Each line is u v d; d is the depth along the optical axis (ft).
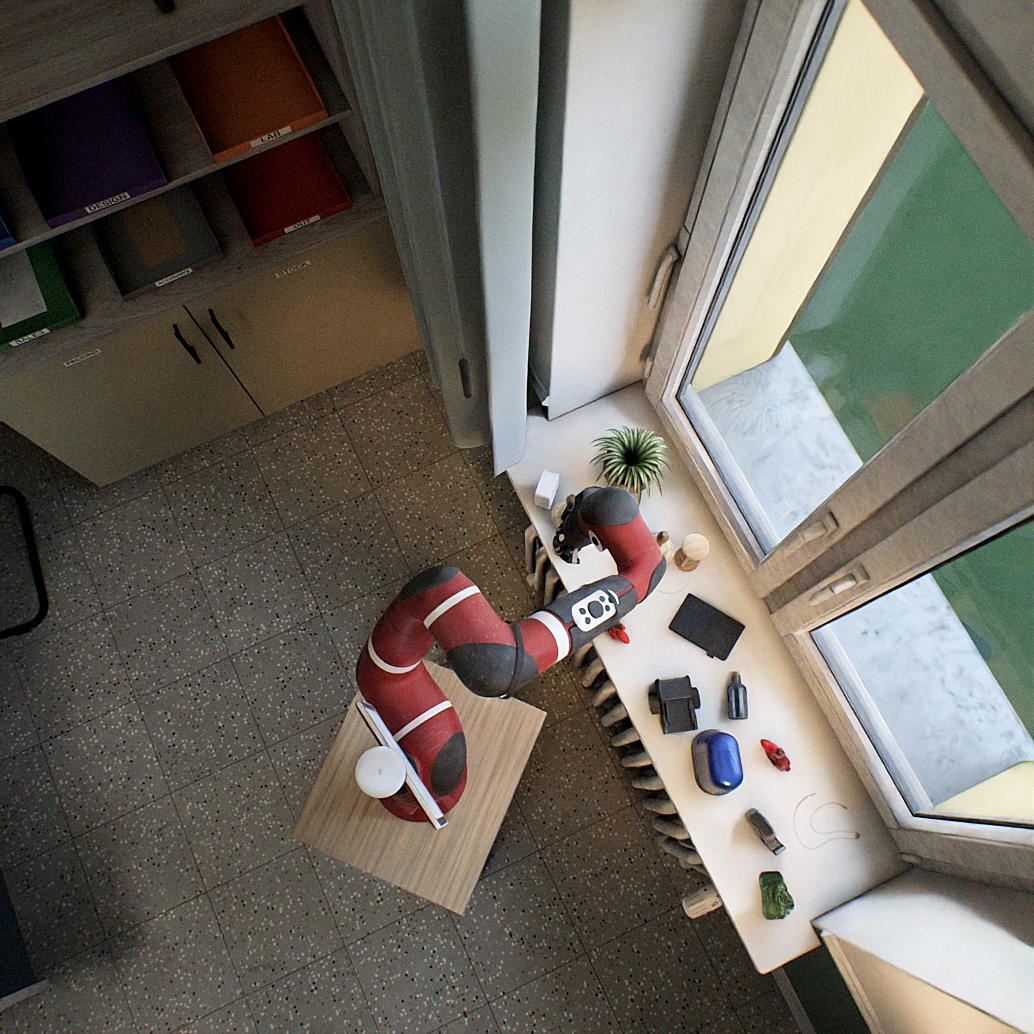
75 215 6.583
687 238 5.317
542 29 3.803
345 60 6.381
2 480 10.266
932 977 4.592
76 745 9.515
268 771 9.412
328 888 9.116
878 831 6.582
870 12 3.086
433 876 6.951
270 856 9.203
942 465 3.998
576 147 4.254
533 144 3.744
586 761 9.375
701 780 6.552
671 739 6.772
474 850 6.992
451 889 6.925
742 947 8.906
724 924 8.961
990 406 3.398
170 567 9.975
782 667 6.889
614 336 6.470
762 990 8.807
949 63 2.860
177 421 9.422
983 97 2.810
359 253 8.185
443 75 3.411
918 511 4.353
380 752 5.244
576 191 4.587
